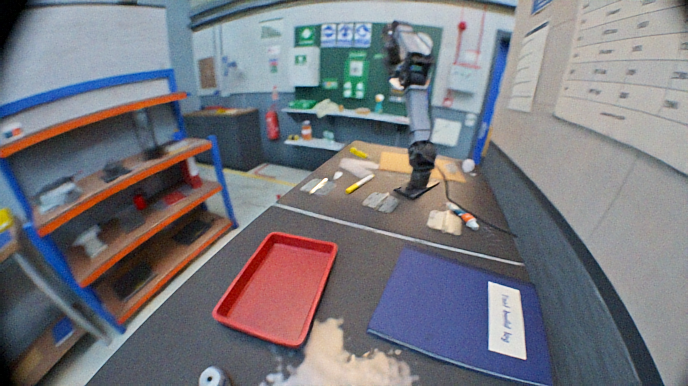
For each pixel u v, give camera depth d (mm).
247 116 2721
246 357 241
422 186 675
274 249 420
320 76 2379
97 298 957
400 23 632
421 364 253
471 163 858
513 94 640
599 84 234
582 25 250
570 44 306
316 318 307
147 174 1008
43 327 556
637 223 162
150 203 1306
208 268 361
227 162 2975
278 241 428
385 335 276
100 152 933
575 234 286
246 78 2672
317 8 1950
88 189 734
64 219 570
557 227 343
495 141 808
